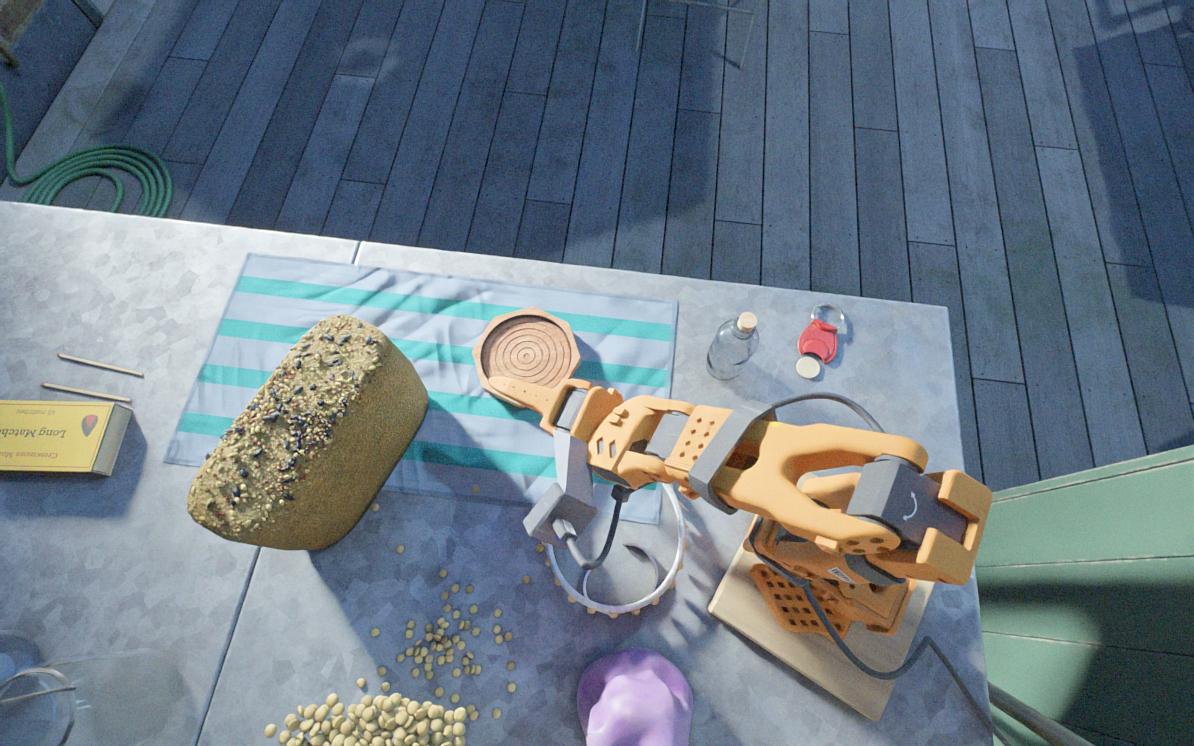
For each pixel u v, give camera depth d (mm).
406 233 1631
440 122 1779
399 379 455
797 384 558
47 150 1721
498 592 487
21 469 497
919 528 253
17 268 594
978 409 1461
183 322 574
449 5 1967
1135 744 748
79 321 573
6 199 1656
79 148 1725
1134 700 754
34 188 1653
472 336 572
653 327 578
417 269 600
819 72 1875
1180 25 1976
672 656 470
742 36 1930
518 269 601
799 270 1603
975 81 1869
